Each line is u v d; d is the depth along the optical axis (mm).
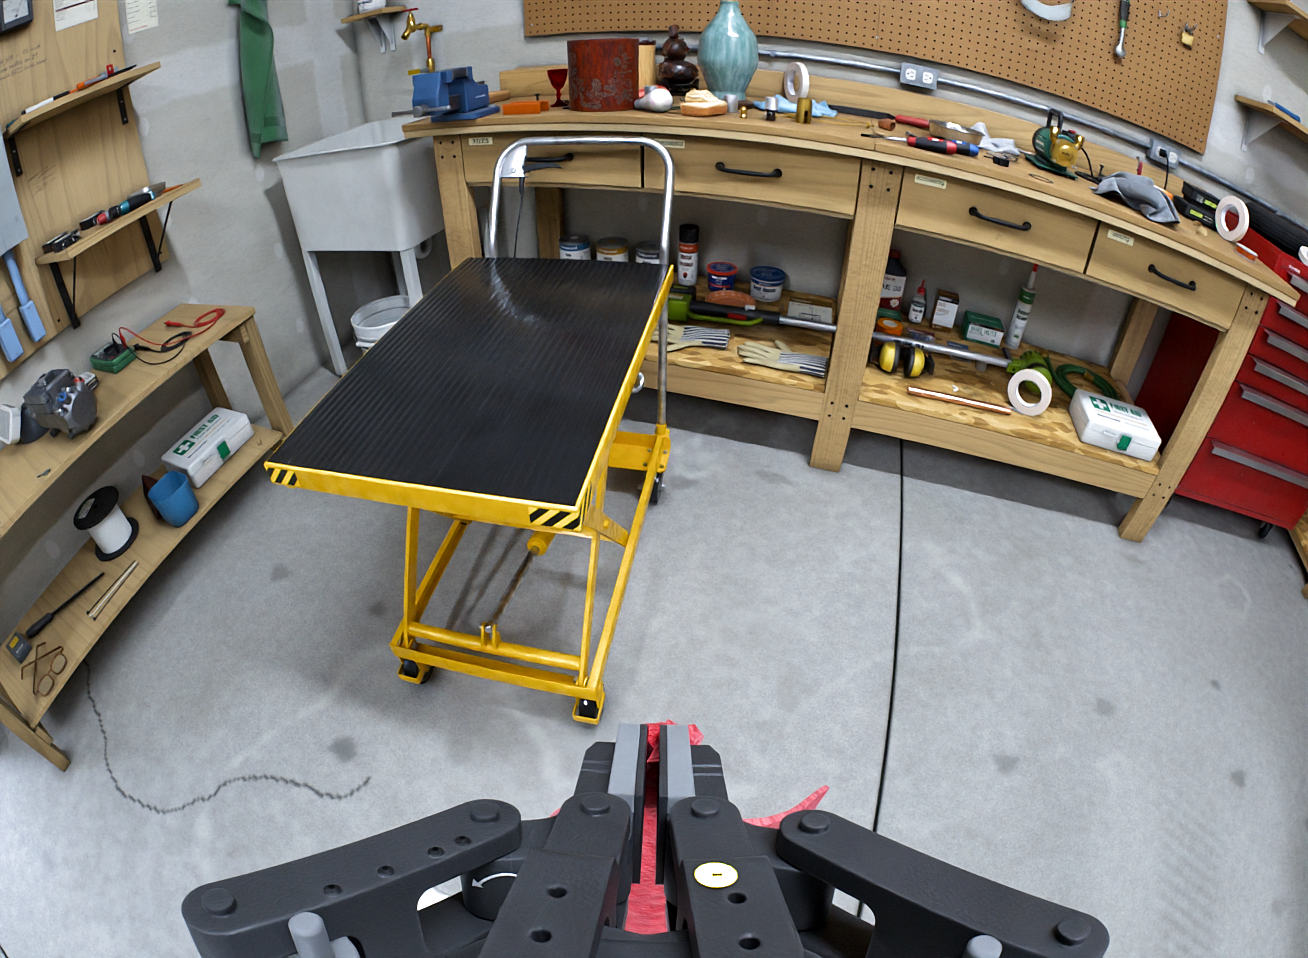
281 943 54
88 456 1231
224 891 55
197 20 1084
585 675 1058
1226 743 916
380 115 1938
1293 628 1111
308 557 1429
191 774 951
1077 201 945
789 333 1724
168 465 1377
